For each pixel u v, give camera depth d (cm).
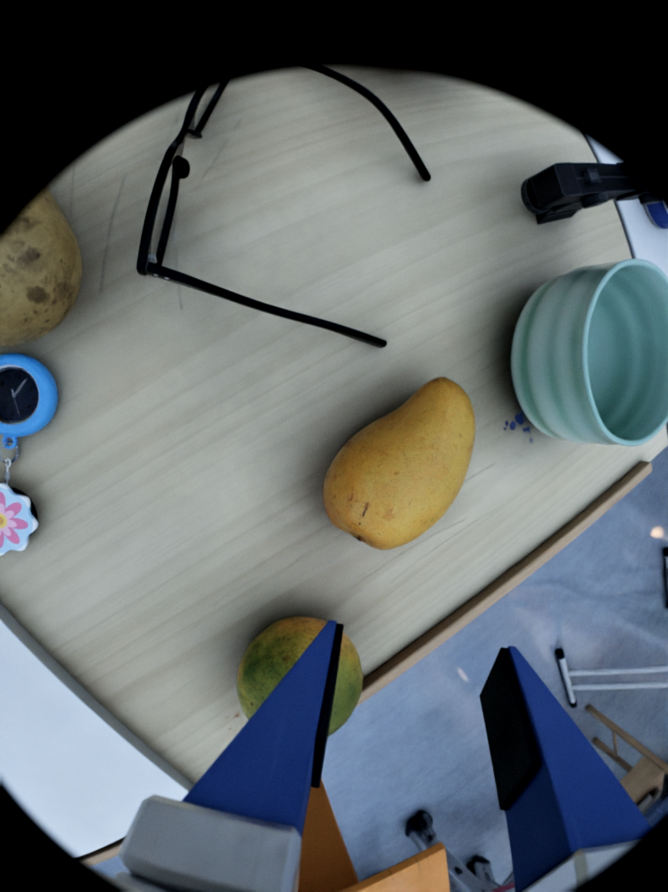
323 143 19.7
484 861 181.2
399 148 21.1
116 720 23.6
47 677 20.6
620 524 153.0
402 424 20.8
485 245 24.5
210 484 22.4
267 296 21.0
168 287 19.2
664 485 158.6
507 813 7.9
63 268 13.4
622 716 198.2
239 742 6.8
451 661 137.6
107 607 22.0
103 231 17.4
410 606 29.5
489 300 25.6
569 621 156.2
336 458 21.4
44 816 22.3
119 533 21.3
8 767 20.7
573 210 24.9
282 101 18.3
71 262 13.7
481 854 186.3
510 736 8.2
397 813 150.7
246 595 24.8
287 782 6.2
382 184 21.4
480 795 167.9
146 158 17.0
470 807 168.0
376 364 24.0
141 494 21.3
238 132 18.1
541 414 24.3
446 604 30.7
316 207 20.6
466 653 139.2
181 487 21.9
